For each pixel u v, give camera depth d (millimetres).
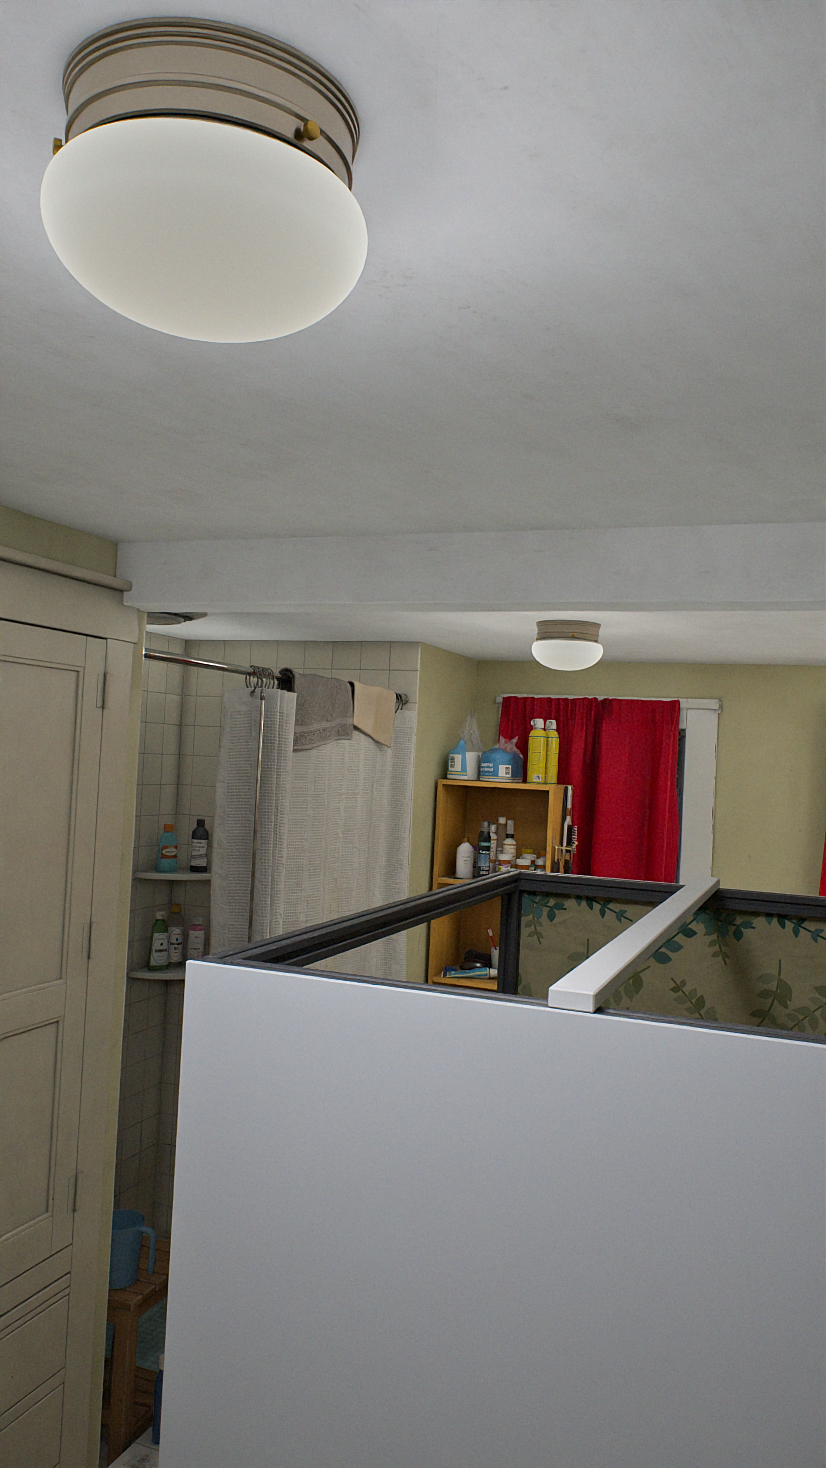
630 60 584
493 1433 823
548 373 1059
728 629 2897
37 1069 1911
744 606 1706
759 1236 761
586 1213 804
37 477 1588
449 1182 843
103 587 2013
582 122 642
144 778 3722
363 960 3405
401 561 1864
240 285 613
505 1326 823
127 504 1739
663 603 1717
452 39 574
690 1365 774
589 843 3933
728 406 1129
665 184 706
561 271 838
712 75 593
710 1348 769
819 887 3690
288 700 2760
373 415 1218
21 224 806
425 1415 842
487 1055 836
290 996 899
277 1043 901
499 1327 824
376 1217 864
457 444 1314
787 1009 1696
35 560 1814
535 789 3621
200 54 571
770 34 558
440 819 3741
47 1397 1958
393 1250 857
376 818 3479
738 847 3791
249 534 1934
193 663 2415
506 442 1296
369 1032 872
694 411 1150
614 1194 798
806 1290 748
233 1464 900
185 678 3921
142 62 573
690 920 1754
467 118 644
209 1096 922
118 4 560
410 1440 846
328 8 555
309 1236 884
